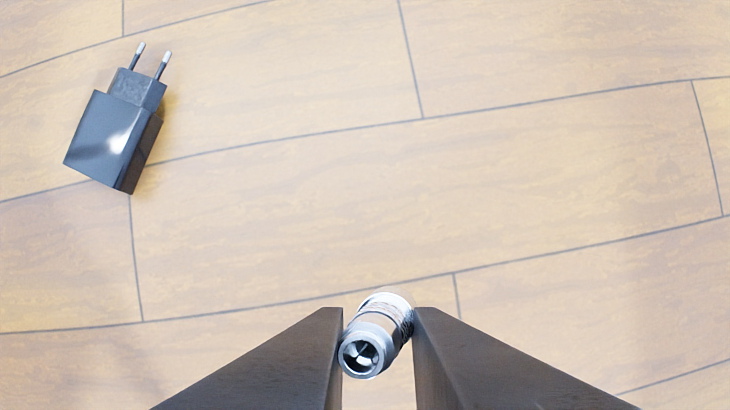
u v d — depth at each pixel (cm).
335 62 29.0
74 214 28.4
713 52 28.6
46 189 28.7
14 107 29.4
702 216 27.4
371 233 27.8
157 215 28.3
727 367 26.3
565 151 28.1
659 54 28.6
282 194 28.2
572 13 29.1
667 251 27.2
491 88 28.6
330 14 29.4
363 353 11.2
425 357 10.7
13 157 29.0
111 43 29.6
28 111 29.3
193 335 27.4
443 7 29.3
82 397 27.1
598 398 6.4
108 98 26.6
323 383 7.4
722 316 26.7
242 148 28.6
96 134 26.4
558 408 6.2
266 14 29.5
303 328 10.9
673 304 26.9
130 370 27.2
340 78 28.9
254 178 28.4
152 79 27.3
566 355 26.8
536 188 27.9
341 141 28.5
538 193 27.9
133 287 27.8
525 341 26.9
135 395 27.1
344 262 27.7
